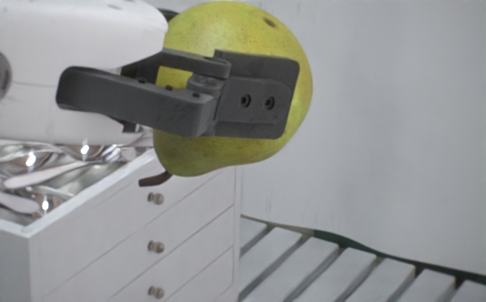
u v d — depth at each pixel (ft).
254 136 1.547
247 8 1.634
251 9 1.636
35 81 1.290
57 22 1.288
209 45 1.576
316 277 3.549
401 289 3.476
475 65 3.280
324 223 3.718
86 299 2.634
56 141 1.342
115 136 1.378
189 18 1.617
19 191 2.772
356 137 3.551
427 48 3.317
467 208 3.449
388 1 3.332
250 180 3.751
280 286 3.421
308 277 3.491
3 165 2.807
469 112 3.338
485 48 3.252
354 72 3.482
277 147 1.638
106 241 2.651
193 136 1.315
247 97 1.491
